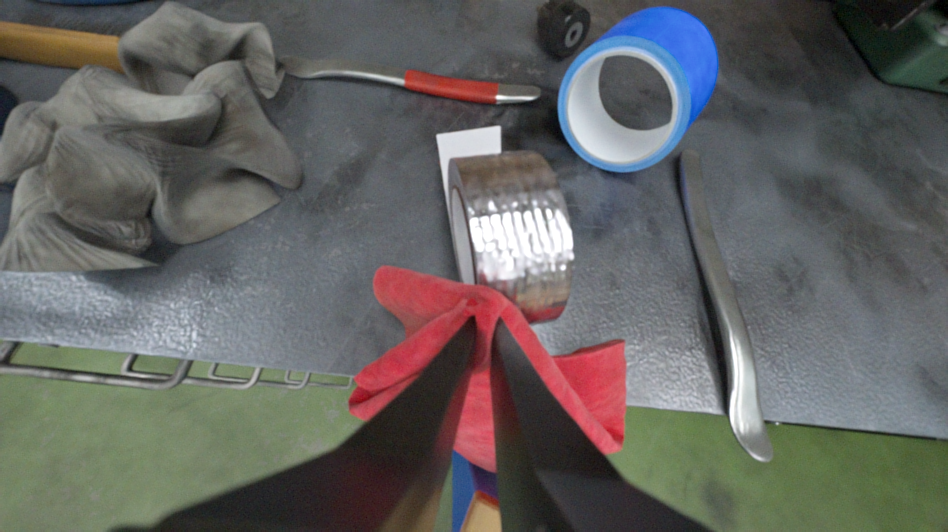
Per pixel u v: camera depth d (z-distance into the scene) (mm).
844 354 210
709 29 364
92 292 178
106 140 149
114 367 890
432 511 65
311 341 179
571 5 276
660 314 208
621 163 237
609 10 359
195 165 172
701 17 374
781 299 222
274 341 177
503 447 73
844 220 260
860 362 208
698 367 196
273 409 887
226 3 296
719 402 188
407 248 209
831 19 406
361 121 252
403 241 211
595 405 169
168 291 182
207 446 836
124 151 158
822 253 243
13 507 748
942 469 1004
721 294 205
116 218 177
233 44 222
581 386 162
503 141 257
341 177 227
